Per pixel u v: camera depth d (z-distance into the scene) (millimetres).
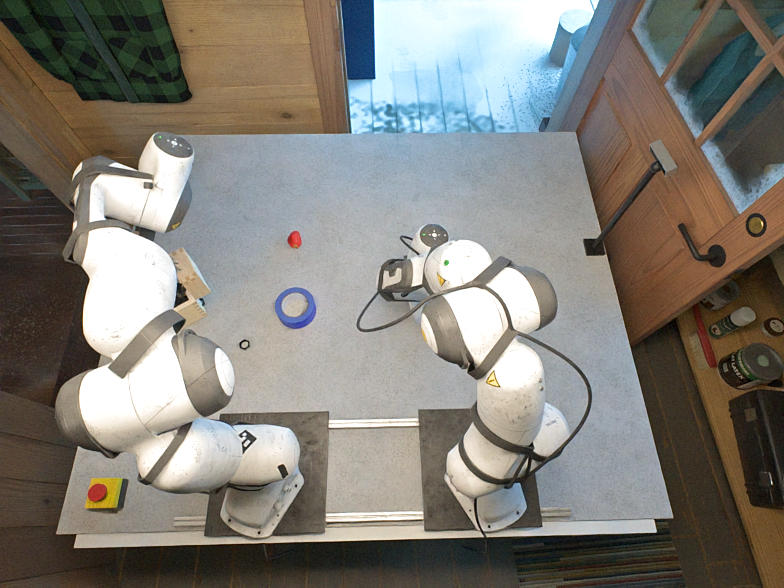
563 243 1548
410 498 1211
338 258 1513
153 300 620
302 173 1659
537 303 715
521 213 1597
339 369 1356
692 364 1956
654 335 2197
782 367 1793
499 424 759
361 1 2452
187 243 1530
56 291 2256
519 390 695
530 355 713
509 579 1768
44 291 2255
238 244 1531
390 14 3165
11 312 2206
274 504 1124
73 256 688
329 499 1208
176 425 620
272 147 1708
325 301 1447
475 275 767
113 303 586
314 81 1813
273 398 1317
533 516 1173
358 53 2726
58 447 1652
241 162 1676
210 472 674
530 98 2845
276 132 2042
